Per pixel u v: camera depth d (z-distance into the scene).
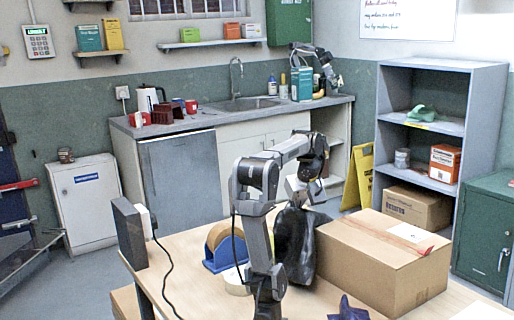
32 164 3.186
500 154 2.911
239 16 3.774
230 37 3.614
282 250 1.393
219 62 3.722
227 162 3.397
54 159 3.255
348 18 3.721
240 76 3.863
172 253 1.513
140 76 3.410
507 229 2.530
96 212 3.331
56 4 2.980
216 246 1.373
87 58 3.176
